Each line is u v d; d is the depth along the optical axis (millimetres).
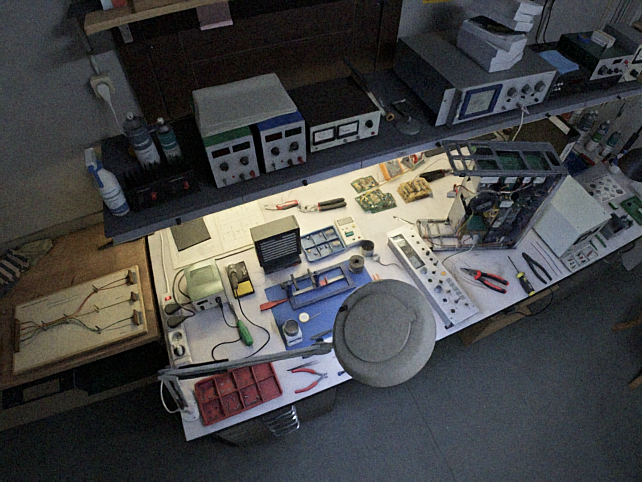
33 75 1044
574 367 1968
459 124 1284
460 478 1668
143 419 1840
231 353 1265
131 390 1928
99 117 1254
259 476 1693
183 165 1168
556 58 1361
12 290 1398
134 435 1790
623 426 1750
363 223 1591
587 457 1676
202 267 1398
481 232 1426
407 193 1632
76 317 1316
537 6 1077
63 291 1380
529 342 2070
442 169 1762
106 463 1700
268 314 1351
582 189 1468
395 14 1355
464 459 1720
